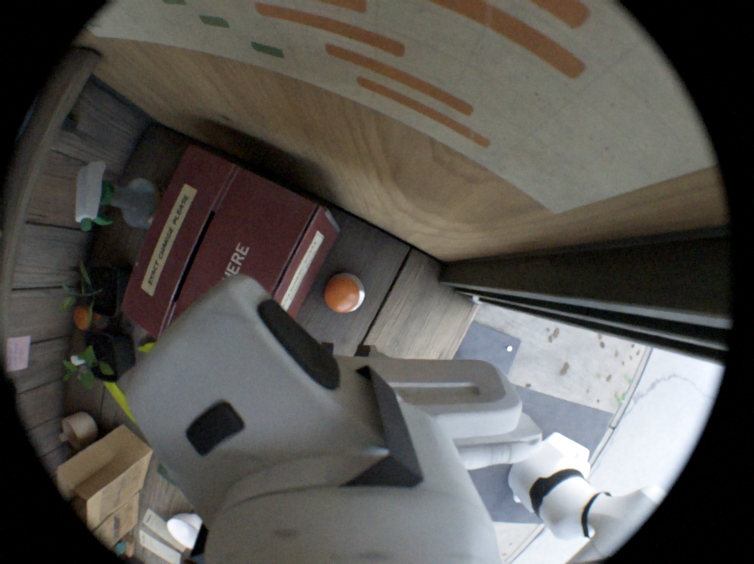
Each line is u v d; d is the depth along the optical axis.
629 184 0.085
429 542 0.050
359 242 0.517
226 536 0.054
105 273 0.452
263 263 0.303
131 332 0.521
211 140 0.461
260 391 0.078
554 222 0.157
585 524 0.322
